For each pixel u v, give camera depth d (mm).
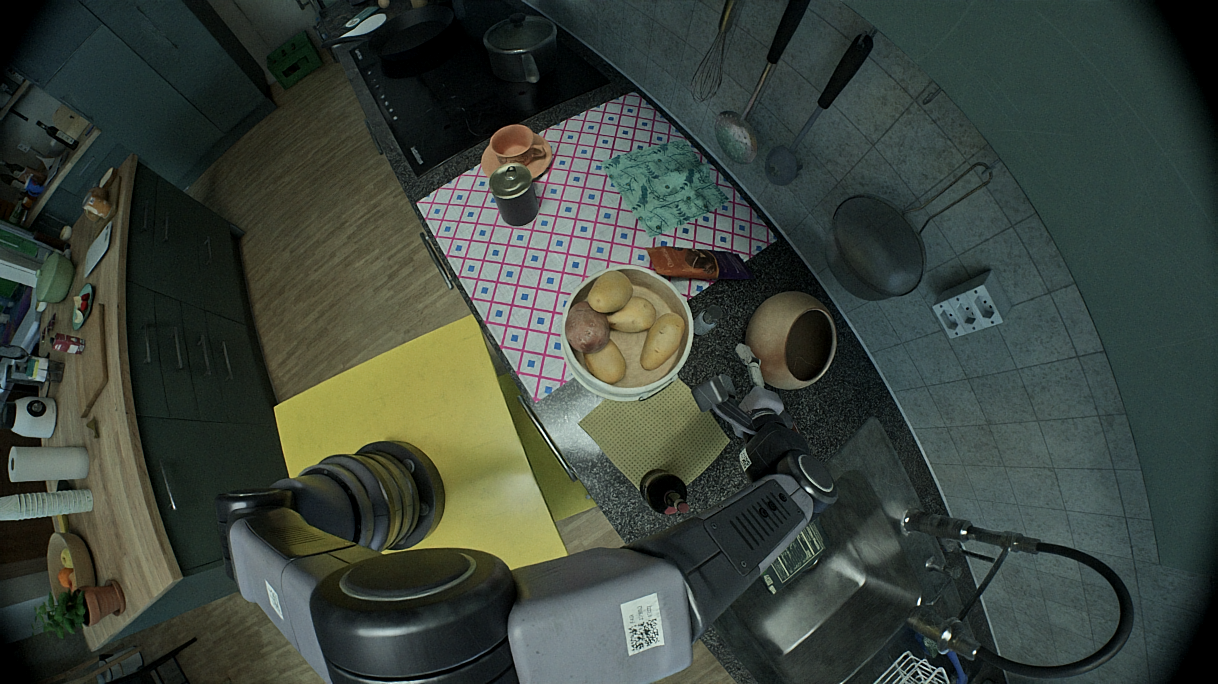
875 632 559
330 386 646
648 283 618
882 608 604
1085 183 60
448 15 789
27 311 759
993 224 288
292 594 114
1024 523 377
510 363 624
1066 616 289
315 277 1610
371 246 1645
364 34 834
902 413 618
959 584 537
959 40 74
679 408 615
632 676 110
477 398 650
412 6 863
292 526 203
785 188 606
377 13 863
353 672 74
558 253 665
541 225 676
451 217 678
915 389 559
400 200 1699
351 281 1607
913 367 542
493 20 818
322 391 643
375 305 1584
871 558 685
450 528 602
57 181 815
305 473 404
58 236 999
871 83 330
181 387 849
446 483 618
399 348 664
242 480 957
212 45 1136
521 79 743
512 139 677
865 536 674
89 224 706
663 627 117
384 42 795
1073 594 276
